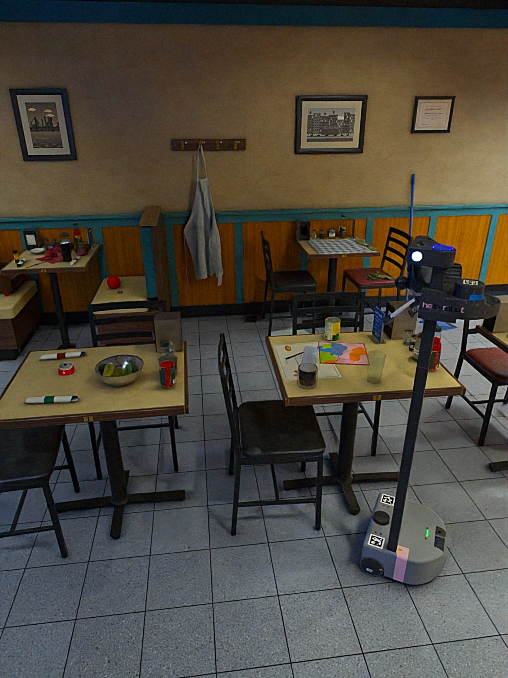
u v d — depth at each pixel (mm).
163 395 1917
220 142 3974
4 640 1777
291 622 1833
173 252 4324
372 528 2043
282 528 2250
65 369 2063
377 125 4089
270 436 2119
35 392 1944
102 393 1934
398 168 4268
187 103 3838
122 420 3058
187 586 1976
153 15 3543
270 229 4351
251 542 2178
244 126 3963
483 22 3833
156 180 4060
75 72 3653
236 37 3685
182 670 1677
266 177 4160
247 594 1941
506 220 4597
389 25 3760
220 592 1950
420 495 2440
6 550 2146
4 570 2051
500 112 4169
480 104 4119
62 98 3698
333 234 4298
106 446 2190
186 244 4315
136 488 2498
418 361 1567
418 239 1519
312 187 4246
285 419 2236
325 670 1674
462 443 2823
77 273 4306
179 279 4447
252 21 3636
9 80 3623
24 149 3814
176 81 3762
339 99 3943
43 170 3918
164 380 1936
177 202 4158
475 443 2822
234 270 4476
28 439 2110
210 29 3641
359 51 3830
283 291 4041
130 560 2093
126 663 1699
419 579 1935
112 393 1933
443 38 3864
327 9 3662
